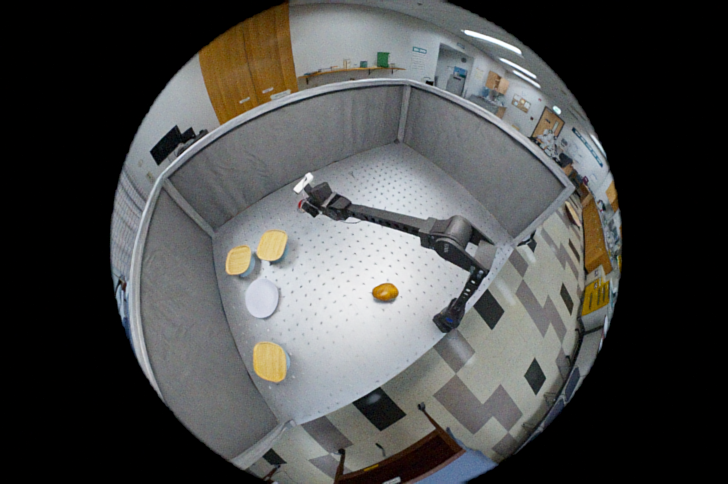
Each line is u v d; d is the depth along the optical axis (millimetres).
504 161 732
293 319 709
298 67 1330
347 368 616
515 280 1651
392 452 810
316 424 979
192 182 606
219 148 609
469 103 652
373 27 1112
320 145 1029
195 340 377
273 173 974
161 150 709
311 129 894
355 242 898
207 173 650
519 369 1115
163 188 444
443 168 1191
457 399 1080
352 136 1116
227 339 583
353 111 945
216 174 699
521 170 660
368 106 966
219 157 646
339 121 953
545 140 1825
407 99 1006
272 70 924
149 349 126
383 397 1152
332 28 962
